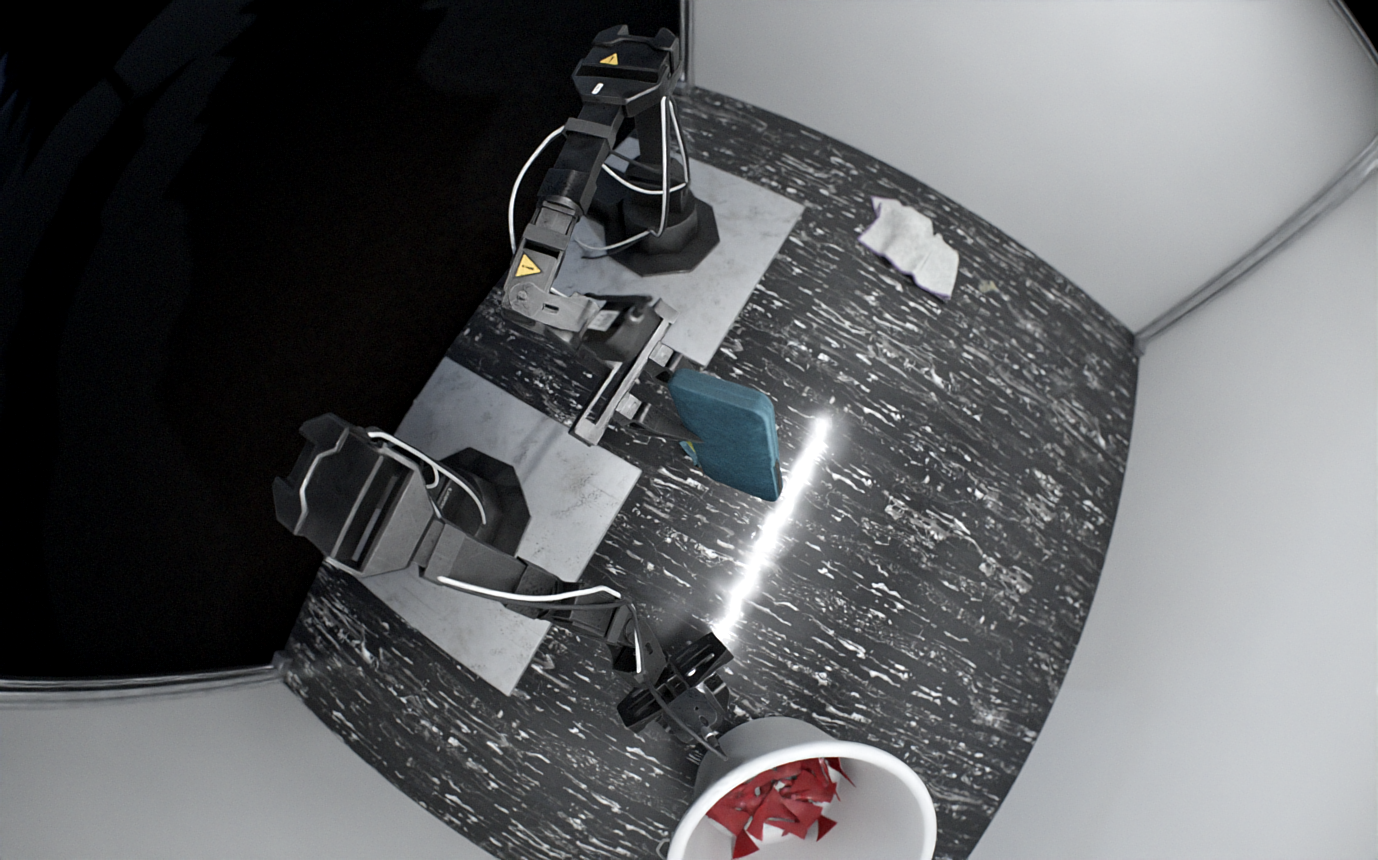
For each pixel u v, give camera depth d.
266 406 1.743
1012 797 0.636
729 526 0.771
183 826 0.264
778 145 0.954
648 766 0.687
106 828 0.158
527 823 0.659
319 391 1.753
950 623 0.731
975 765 0.671
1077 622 0.722
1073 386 0.828
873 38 0.676
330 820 0.480
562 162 0.440
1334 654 0.166
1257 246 0.427
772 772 0.634
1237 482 0.452
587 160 0.438
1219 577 0.434
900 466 0.792
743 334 0.844
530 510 0.765
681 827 0.425
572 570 0.745
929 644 0.725
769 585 0.751
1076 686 0.656
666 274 0.856
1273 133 0.247
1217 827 0.221
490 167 2.001
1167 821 0.306
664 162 0.540
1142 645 0.546
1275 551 0.332
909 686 0.710
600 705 0.709
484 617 0.727
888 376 0.828
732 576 0.754
